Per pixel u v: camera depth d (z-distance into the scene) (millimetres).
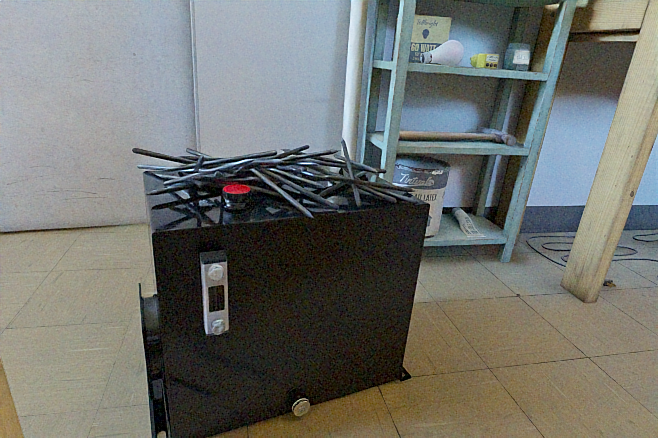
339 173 729
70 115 1109
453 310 962
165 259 474
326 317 609
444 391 723
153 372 595
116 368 722
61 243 1141
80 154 1153
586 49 1229
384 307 652
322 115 1144
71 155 1146
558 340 881
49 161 1134
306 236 542
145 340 570
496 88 1218
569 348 858
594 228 994
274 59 1063
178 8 1097
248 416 618
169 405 550
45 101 1079
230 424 609
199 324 524
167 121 1194
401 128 1205
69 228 1234
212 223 488
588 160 1383
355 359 669
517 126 1260
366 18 1013
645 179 1465
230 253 505
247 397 603
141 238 1204
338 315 617
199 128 1157
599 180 978
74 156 1149
